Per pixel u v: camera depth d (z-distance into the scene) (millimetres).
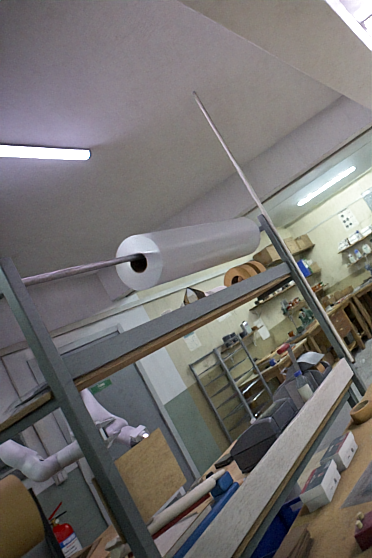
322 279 9093
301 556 1180
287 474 1630
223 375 5037
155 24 1949
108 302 4715
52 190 2735
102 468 1090
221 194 4415
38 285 4146
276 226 8796
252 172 4330
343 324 7462
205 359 5405
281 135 4158
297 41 2008
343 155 6403
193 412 4839
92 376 1232
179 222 4536
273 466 1554
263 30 1780
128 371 4468
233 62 2573
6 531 886
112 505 1082
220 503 1539
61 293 4332
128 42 1956
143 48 2044
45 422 3604
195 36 2174
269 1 1635
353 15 2864
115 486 1090
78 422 1103
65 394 1113
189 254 1936
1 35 1577
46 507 3301
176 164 3418
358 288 8359
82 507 3491
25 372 3685
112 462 1115
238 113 3219
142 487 1178
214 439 4871
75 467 3604
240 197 4366
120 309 4741
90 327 4387
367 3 2826
